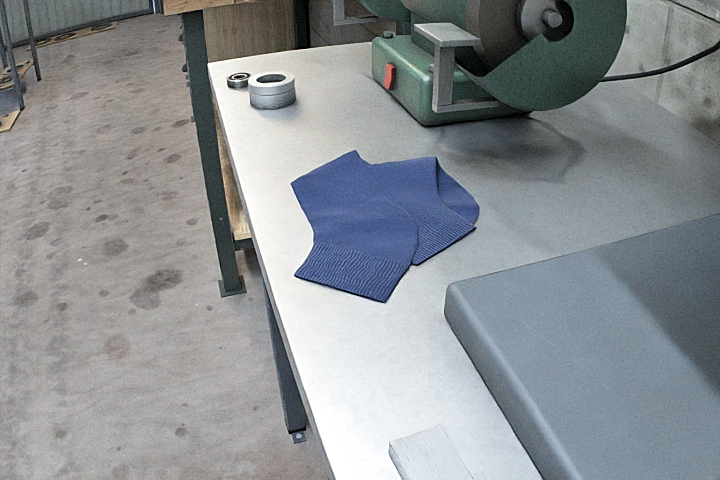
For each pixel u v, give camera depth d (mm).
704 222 408
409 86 607
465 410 312
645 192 502
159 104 2909
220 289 1688
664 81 673
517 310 334
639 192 502
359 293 391
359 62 786
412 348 353
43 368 1416
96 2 4644
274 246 439
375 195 485
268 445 1253
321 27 2403
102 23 4760
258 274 1750
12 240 1921
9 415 1270
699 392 271
